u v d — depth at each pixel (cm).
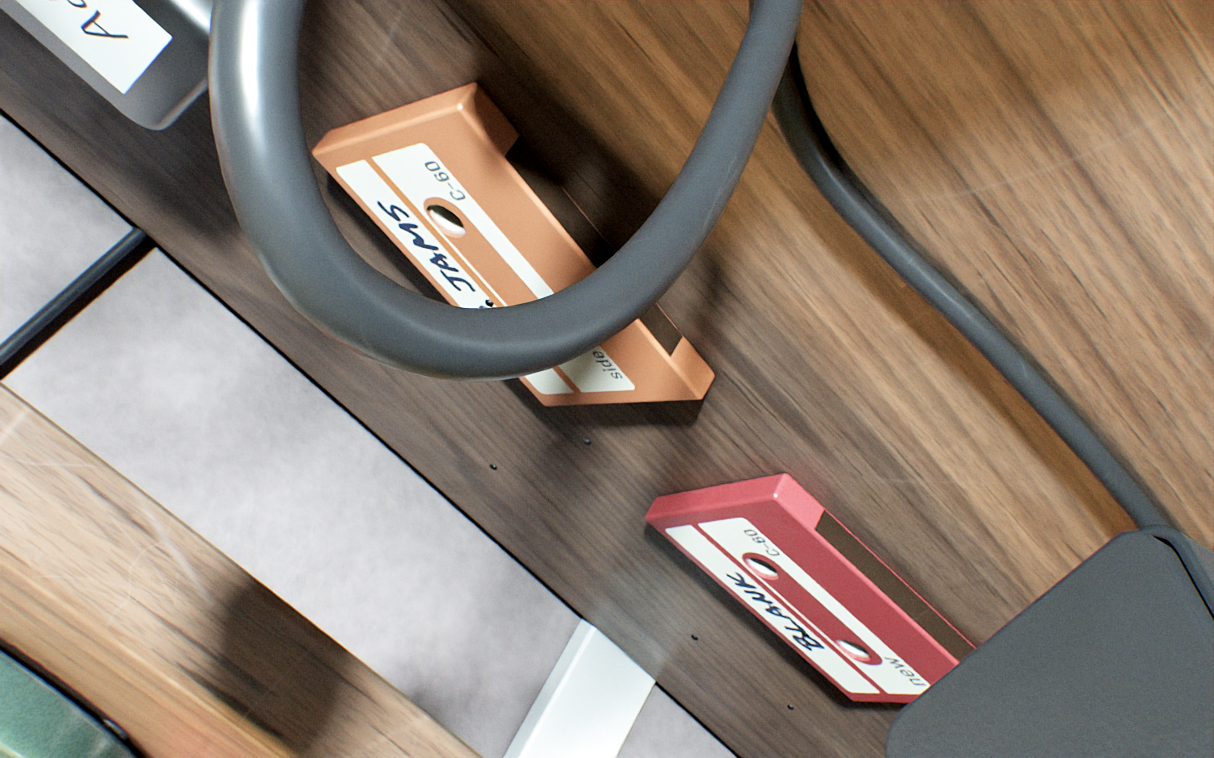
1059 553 34.1
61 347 45.9
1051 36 22.3
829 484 37.0
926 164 25.9
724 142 14.3
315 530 50.3
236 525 48.6
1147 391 27.9
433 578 52.9
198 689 22.6
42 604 22.3
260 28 9.0
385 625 51.5
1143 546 10.3
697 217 13.4
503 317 11.0
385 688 24.5
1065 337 27.8
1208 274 24.7
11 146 45.7
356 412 49.6
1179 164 23.1
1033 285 27.1
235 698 22.9
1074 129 23.6
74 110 41.6
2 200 45.4
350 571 50.9
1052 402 28.9
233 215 42.0
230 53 9.0
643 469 41.8
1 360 43.6
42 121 43.3
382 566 51.7
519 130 31.3
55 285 46.0
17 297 45.2
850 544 38.3
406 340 10.0
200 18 29.6
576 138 30.5
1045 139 24.0
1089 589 10.6
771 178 28.3
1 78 42.3
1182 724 9.3
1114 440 29.6
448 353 10.4
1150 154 23.2
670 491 42.1
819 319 31.4
